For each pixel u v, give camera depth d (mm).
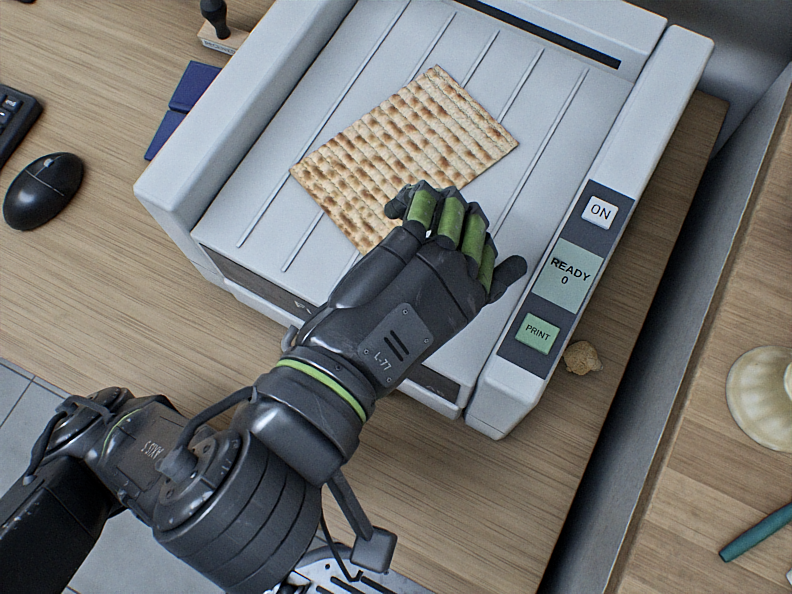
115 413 547
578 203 526
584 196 528
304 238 564
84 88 836
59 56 853
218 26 805
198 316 731
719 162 823
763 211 579
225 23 810
